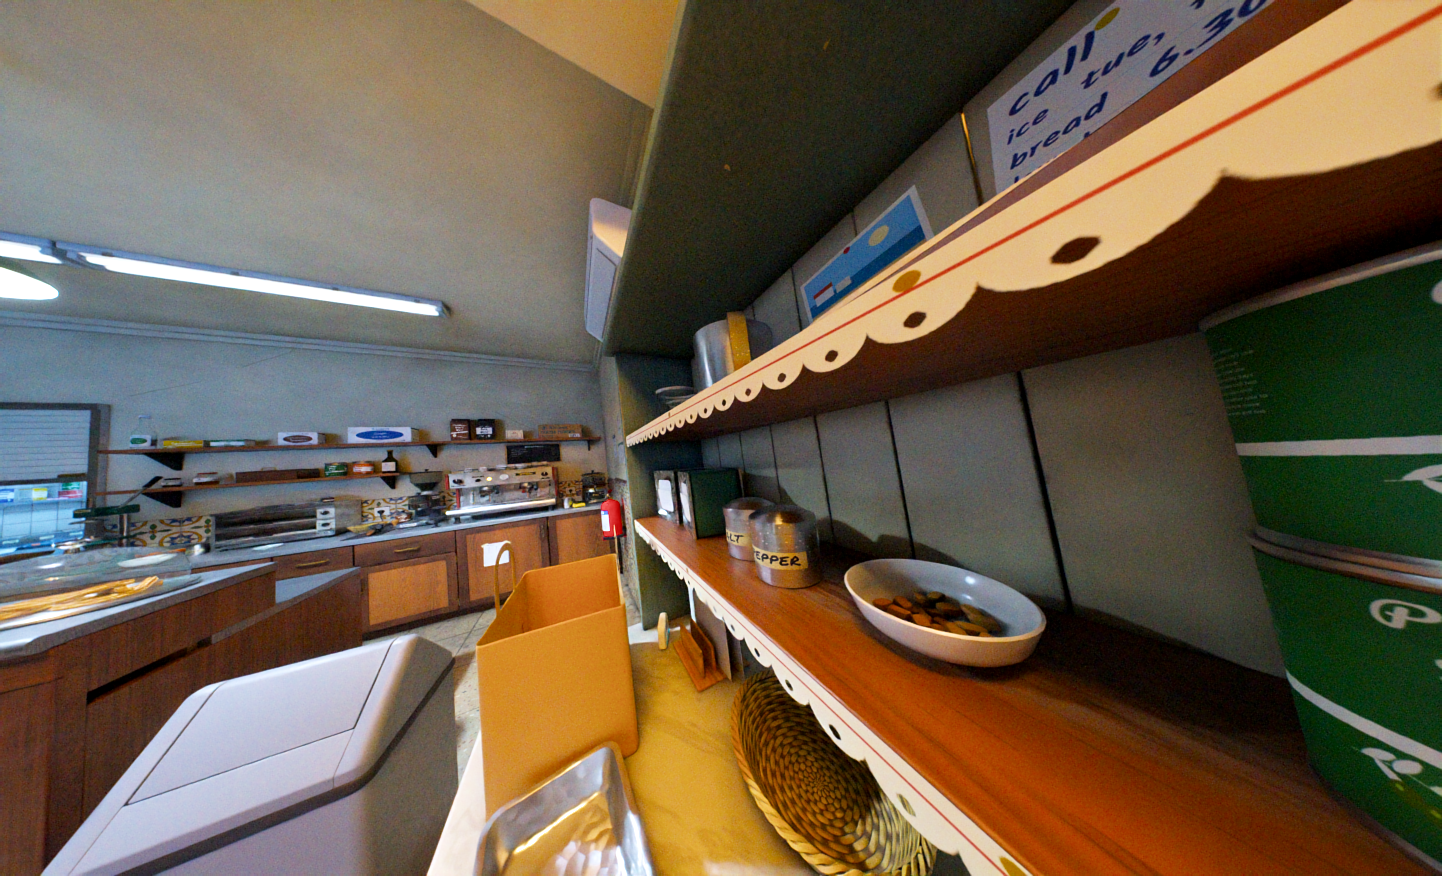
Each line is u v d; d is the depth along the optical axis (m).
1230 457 0.136
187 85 0.766
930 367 0.169
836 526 0.349
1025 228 0.069
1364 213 0.064
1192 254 0.074
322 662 0.622
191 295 1.571
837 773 0.299
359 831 0.515
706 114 0.207
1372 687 0.076
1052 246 0.065
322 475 2.100
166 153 0.914
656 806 0.285
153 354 1.821
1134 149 0.055
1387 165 0.051
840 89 0.198
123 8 0.639
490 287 1.692
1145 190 0.055
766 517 0.262
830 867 0.204
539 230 1.315
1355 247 0.077
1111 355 0.163
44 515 2.682
